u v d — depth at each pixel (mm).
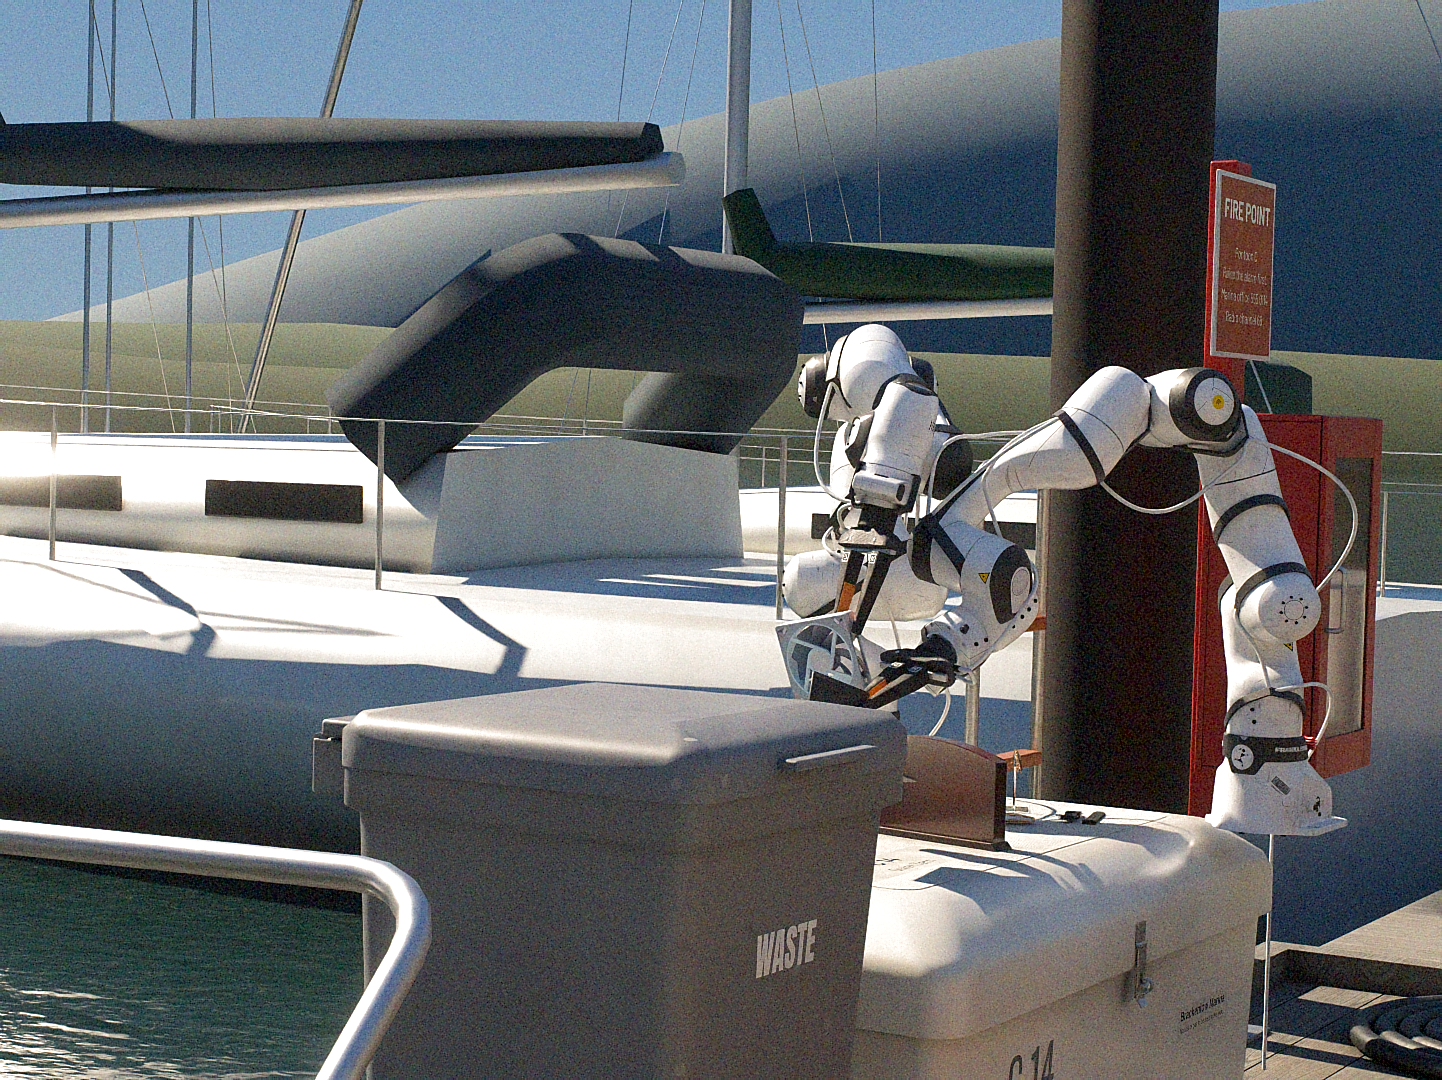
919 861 3554
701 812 2657
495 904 2794
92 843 1915
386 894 1809
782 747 2779
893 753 2984
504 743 2761
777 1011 2864
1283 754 3888
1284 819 3884
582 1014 2746
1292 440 5068
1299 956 5913
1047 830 3872
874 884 3367
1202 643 5171
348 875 1830
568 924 2747
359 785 2861
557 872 2749
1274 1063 5126
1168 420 3816
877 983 3197
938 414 3947
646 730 2727
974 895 3355
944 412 3962
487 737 2777
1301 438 5058
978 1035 3249
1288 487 5074
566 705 2891
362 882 1825
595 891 2726
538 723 2783
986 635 3722
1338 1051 5242
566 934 2749
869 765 2936
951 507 3790
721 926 2739
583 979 2742
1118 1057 3650
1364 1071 5080
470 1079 2828
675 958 2691
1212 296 5155
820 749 2838
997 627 3739
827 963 2951
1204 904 3844
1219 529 3896
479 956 2810
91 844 1916
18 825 1948
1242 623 3902
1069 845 3738
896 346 4062
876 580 3705
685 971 2697
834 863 2937
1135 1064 3707
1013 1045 3342
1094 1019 3564
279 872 1853
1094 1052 3574
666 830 2659
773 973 2846
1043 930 3387
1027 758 4872
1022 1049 3367
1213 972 3946
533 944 2772
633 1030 2714
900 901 3285
